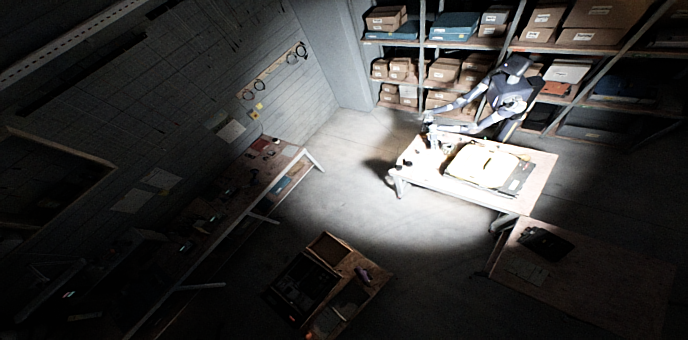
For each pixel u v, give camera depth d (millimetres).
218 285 2692
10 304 1863
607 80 2082
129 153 1992
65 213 1855
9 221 1525
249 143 2918
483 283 2157
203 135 2415
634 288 1337
